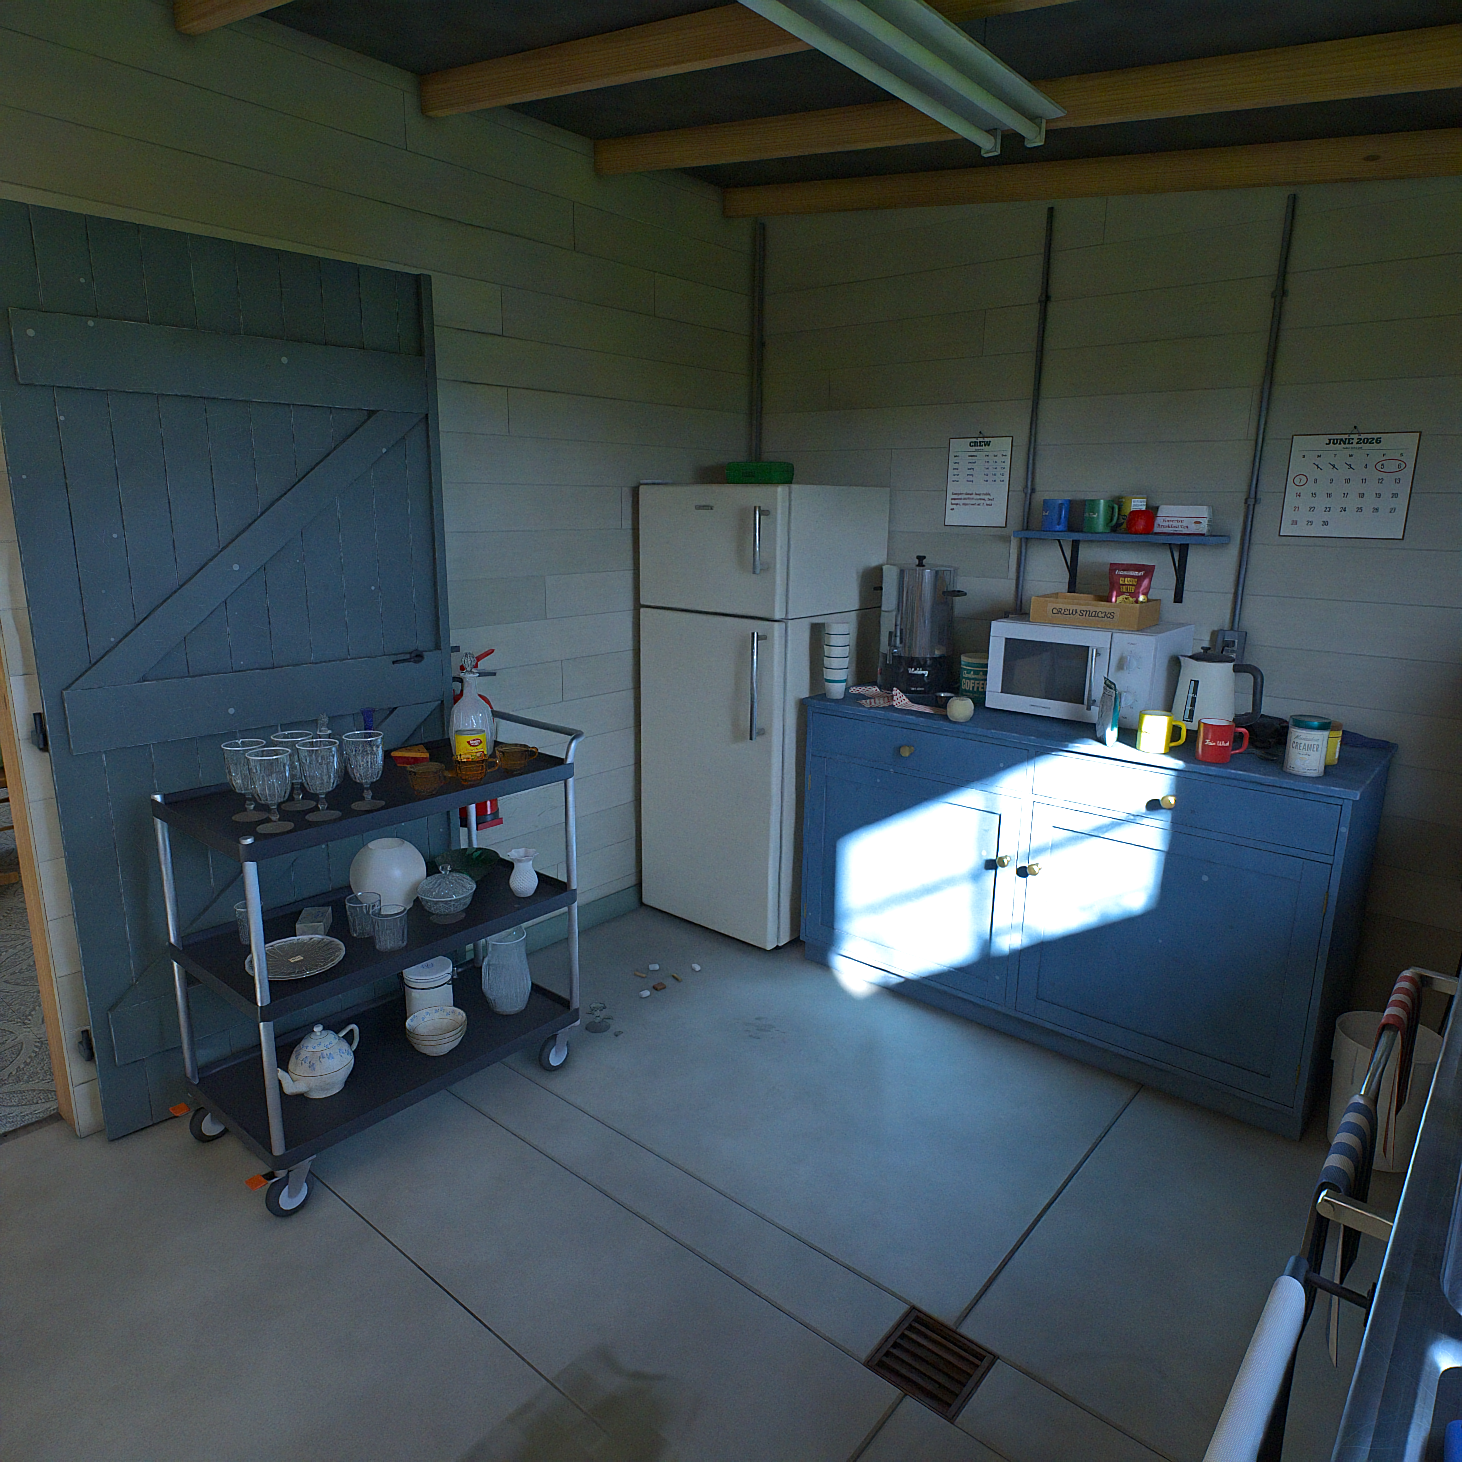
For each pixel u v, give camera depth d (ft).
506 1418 5.430
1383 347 8.181
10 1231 6.753
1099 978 8.647
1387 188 7.998
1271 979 7.729
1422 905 8.659
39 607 6.736
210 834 6.452
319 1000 6.737
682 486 10.474
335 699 8.275
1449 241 7.797
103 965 7.400
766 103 8.258
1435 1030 8.752
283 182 7.753
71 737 6.947
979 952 9.383
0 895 12.337
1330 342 8.411
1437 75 5.698
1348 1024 7.926
